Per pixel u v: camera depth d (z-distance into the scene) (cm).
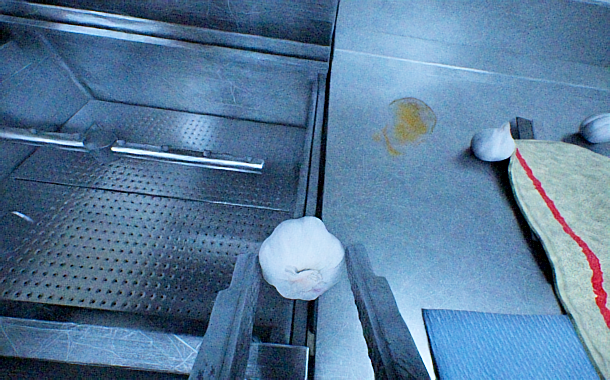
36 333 16.9
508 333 20.0
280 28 44.9
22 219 40.8
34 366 24.0
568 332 20.5
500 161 33.1
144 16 45.1
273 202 48.1
